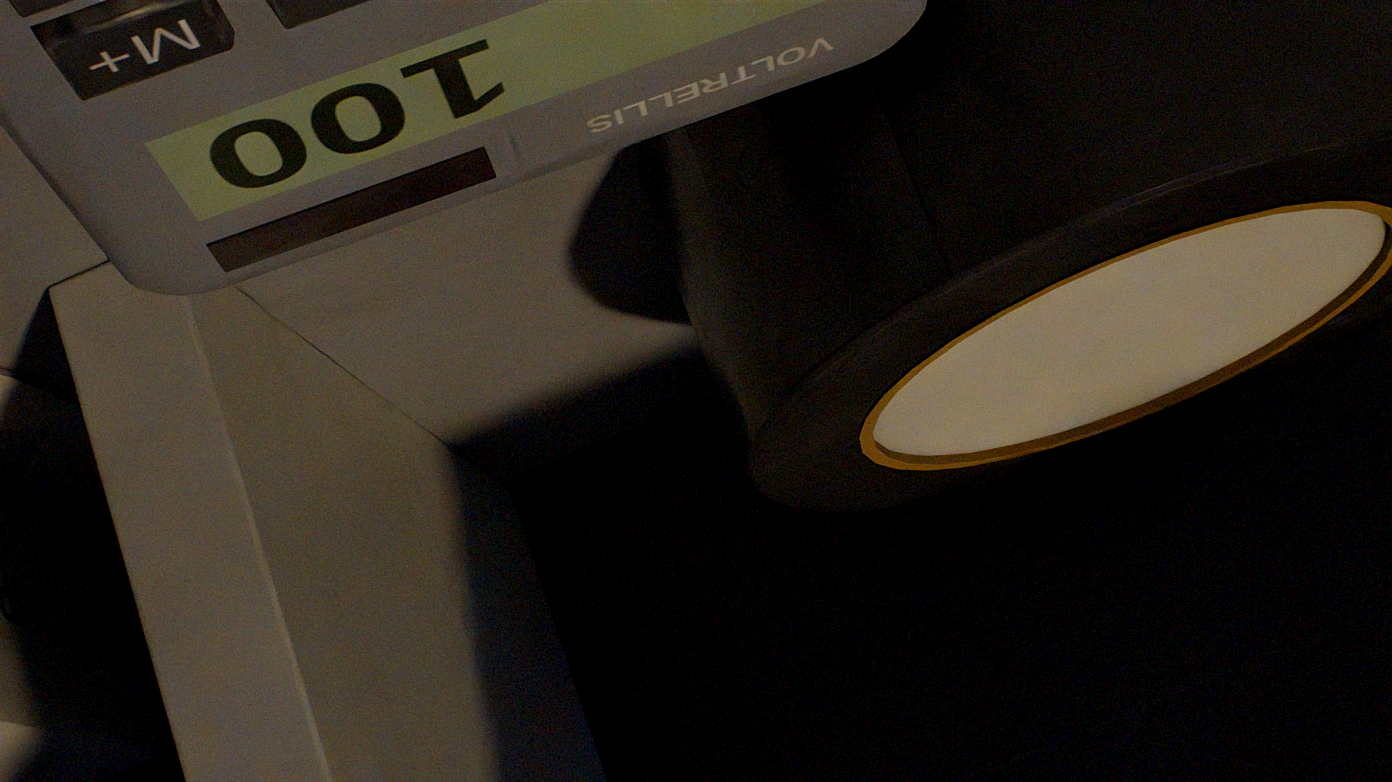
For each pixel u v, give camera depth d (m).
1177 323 0.353
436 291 0.378
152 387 0.325
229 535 0.317
